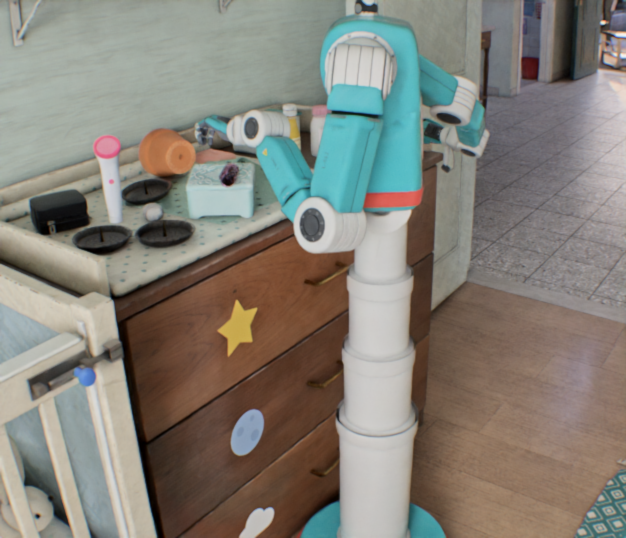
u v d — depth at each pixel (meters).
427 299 1.999
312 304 1.540
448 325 2.800
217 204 1.365
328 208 1.018
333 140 1.009
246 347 1.390
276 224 1.412
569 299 2.968
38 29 1.433
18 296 1.025
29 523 0.901
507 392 2.368
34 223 1.350
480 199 4.145
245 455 1.470
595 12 8.077
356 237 1.057
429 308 2.024
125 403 0.988
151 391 1.204
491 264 3.315
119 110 1.668
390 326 1.284
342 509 1.498
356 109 0.981
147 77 1.711
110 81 1.624
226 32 1.886
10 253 1.250
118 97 1.655
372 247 1.233
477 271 3.247
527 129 5.716
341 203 1.018
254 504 1.540
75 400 1.039
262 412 1.483
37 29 1.431
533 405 2.293
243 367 1.396
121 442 0.997
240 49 1.946
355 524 1.472
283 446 1.579
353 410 1.371
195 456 1.338
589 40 8.081
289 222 1.421
